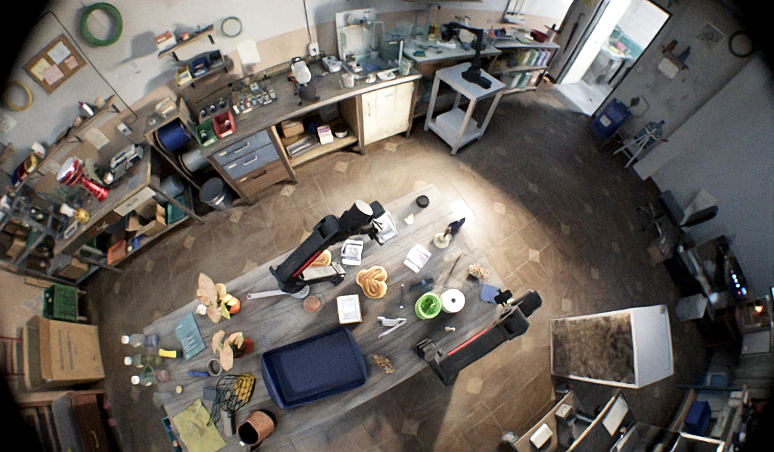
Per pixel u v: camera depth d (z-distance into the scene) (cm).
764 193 98.0
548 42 236.4
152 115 123.2
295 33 145.8
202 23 100.5
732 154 127.2
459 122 227.6
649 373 80.7
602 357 109.9
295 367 89.4
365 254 112.9
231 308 88.7
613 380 95.9
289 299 101.9
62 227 96.3
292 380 87.0
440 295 106.9
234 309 92.4
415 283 108.6
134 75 95.3
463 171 232.4
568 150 263.8
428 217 122.9
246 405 80.1
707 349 154.2
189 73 113.0
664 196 190.8
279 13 125.3
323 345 94.4
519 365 160.1
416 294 106.6
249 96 145.4
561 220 217.3
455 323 101.9
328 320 99.5
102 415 101.5
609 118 252.6
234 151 144.3
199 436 69.6
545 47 229.0
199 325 92.1
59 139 74.2
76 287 135.9
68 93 66.2
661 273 198.6
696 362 148.9
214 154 138.0
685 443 46.3
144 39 82.8
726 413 65.7
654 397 138.7
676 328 169.4
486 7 192.4
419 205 124.3
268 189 211.7
